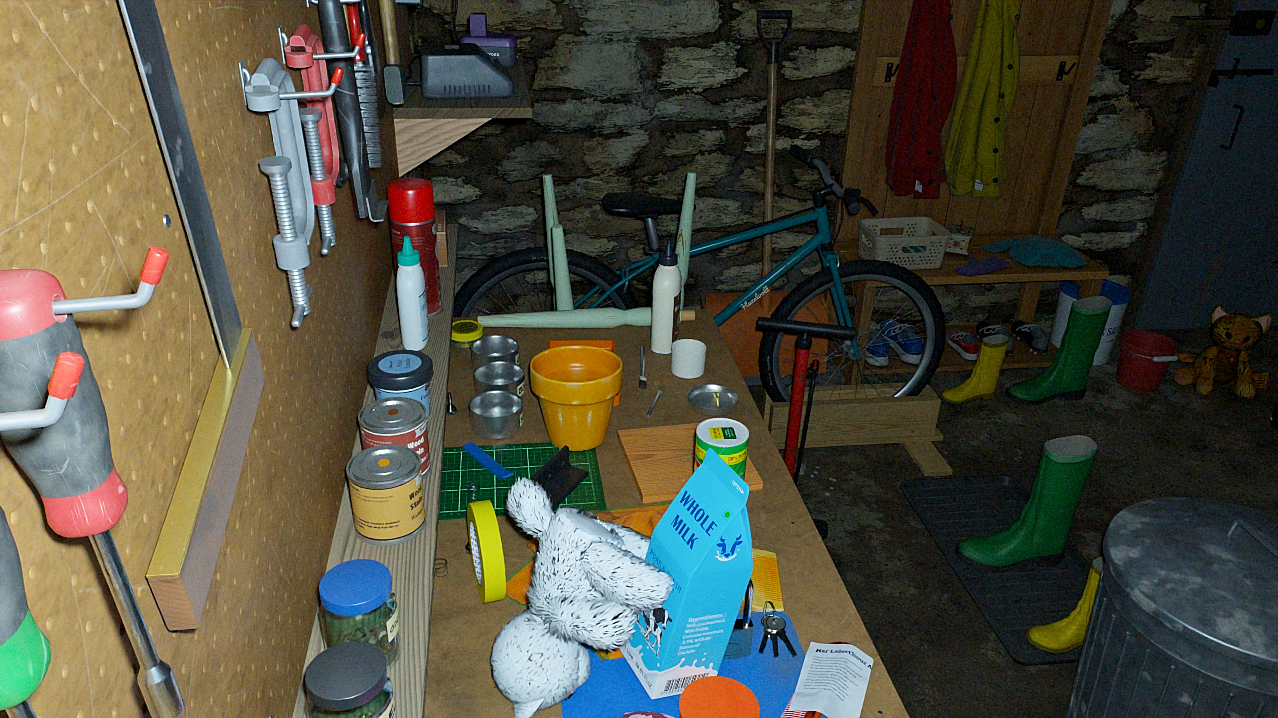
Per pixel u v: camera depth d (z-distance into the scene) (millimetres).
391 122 1676
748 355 3501
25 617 291
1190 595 1690
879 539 2762
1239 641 1611
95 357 432
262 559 700
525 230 3510
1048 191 3625
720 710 1006
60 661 389
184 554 477
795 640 1134
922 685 2280
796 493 1403
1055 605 2533
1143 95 3600
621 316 1864
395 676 820
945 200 3608
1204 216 3809
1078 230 3828
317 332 936
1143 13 3439
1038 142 3550
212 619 581
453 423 1550
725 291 3731
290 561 786
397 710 788
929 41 3172
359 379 1188
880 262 2933
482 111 1758
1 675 283
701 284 3709
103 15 459
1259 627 1627
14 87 372
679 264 2376
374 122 1117
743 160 3496
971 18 3304
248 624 658
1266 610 1649
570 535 977
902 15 3266
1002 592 2572
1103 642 1861
